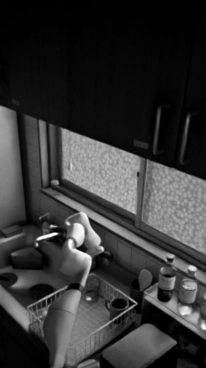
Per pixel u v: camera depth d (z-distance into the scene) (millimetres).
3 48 1191
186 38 708
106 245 1767
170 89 774
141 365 1128
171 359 1233
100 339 1378
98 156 1747
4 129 1879
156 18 741
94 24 868
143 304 1433
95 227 1783
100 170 1772
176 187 1414
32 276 2018
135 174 1604
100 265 1832
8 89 1256
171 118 798
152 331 1278
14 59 1166
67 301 1063
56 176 2031
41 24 1011
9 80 1231
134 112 871
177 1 696
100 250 1531
